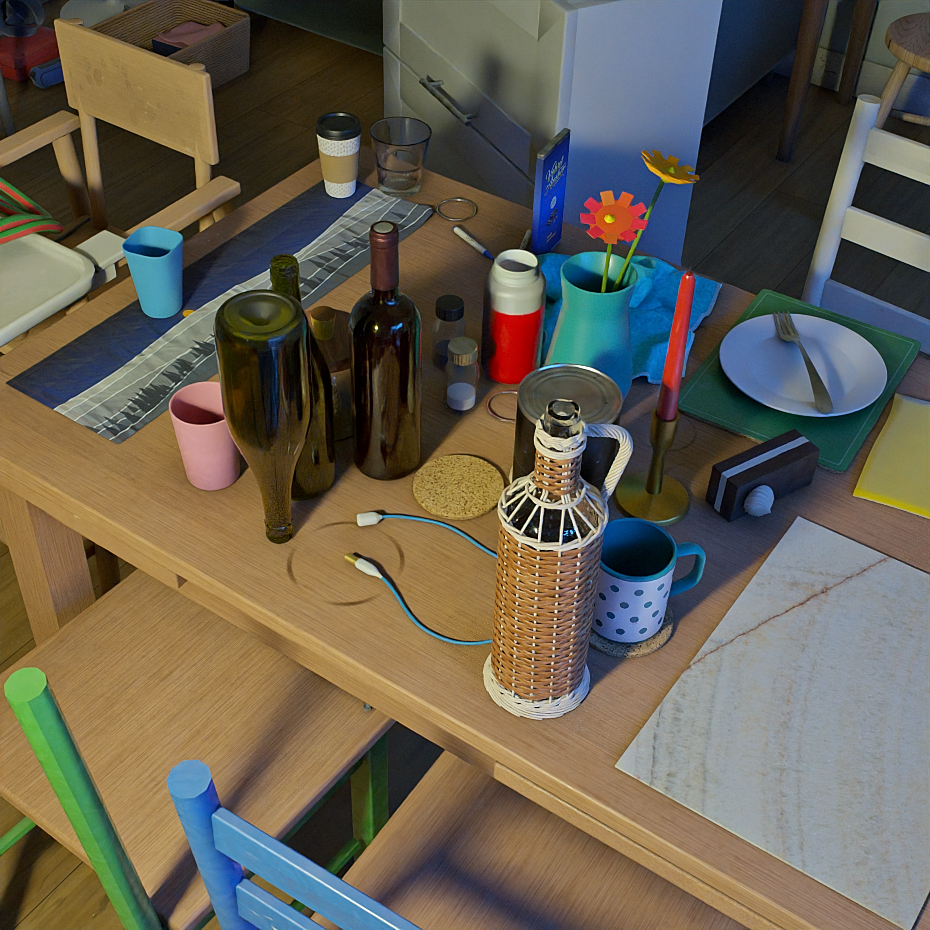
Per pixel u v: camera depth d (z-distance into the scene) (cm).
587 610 118.4
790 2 356.0
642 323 169.2
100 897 192.0
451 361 152.5
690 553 128.9
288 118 364.6
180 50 357.6
